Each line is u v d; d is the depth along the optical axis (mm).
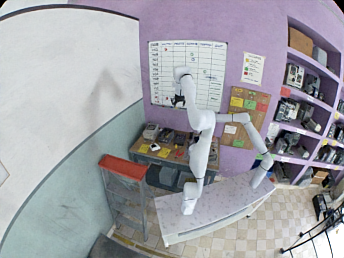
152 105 1545
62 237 534
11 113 268
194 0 747
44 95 446
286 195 1438
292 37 618
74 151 725
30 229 296
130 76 1188
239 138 1391
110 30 736
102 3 888
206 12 798
